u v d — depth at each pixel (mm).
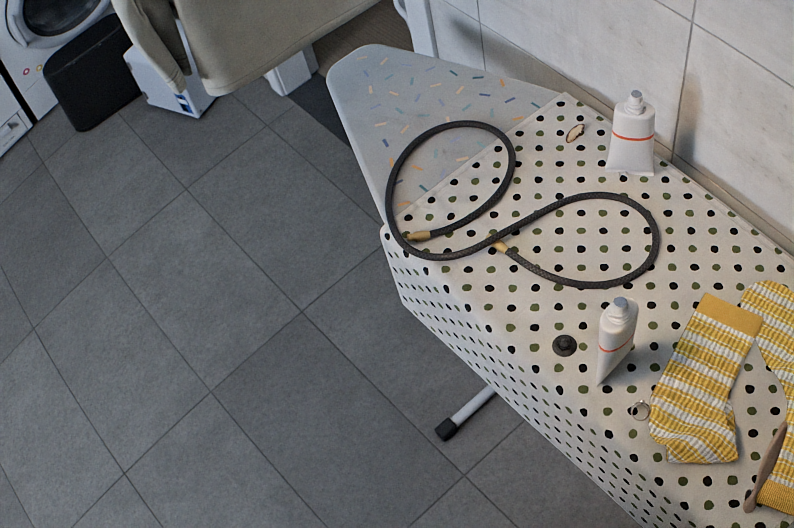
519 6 1116
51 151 2243
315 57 2258
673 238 1039
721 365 970
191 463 1862
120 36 2058
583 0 1003
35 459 1865
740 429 948
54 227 2126
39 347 1981
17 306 2031
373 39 2344
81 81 2076
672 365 970
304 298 2015
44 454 1870
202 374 1944
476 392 1922
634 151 1011
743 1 808
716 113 992
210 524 1810
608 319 849
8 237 2124
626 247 1034
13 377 1950
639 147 1002
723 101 964
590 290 1012
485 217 1051
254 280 2037
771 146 962
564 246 1034
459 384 1930
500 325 992
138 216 2124
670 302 1006
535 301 1006
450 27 1303
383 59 1161
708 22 874
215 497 1833
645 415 954
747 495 896
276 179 2152
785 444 931
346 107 1127
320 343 1970
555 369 972
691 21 894
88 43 2012
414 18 1339
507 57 1251
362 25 2371
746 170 1034
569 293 1010
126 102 2290
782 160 966
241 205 2124
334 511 1823
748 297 1004
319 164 2167
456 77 1143
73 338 1988
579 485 1843
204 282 2038
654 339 988
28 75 2100
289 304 2010
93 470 1855
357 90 1139
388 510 1824
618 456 964
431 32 1348
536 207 1056
